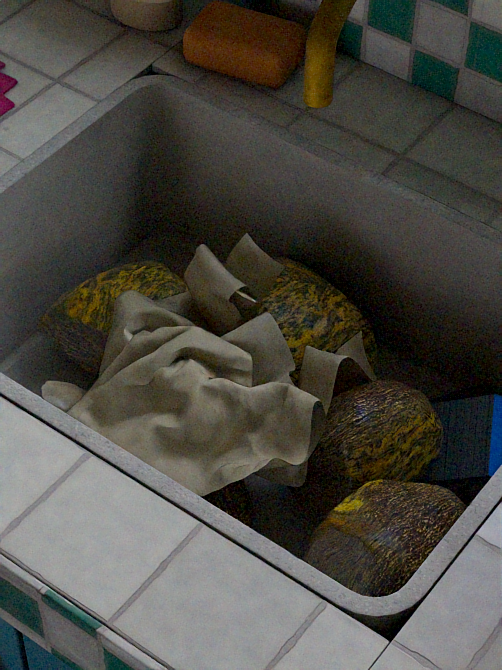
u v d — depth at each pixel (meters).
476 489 1.188
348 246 1.281
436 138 1.263
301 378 1.168
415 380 1.301
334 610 0.942
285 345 1.197
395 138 1.262
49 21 1.371
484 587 0.955
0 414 1.048
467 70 1.264
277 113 1.283
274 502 1.209
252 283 1.229
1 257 1.242
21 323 1.305
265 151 1.278
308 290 1.254
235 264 1.229
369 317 1.315
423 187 1.220
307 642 0.925
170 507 0.995
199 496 1.097
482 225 1.186
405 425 1.105
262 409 1.110
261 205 1.321
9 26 1.365
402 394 1.119
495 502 0.999
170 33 1.361
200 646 0.923
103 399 1.122
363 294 1.303
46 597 0.946
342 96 1.301
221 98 1.293
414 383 1.298
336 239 1.285
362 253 1.275
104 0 1.395
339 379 1.172
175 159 1.358
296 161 1.262
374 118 1.280
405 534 1.012
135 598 0.946
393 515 1.022
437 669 0.914
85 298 1.244
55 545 0.973
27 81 1.310
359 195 1.238
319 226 1.289
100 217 1.338
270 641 0.926
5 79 1.307
